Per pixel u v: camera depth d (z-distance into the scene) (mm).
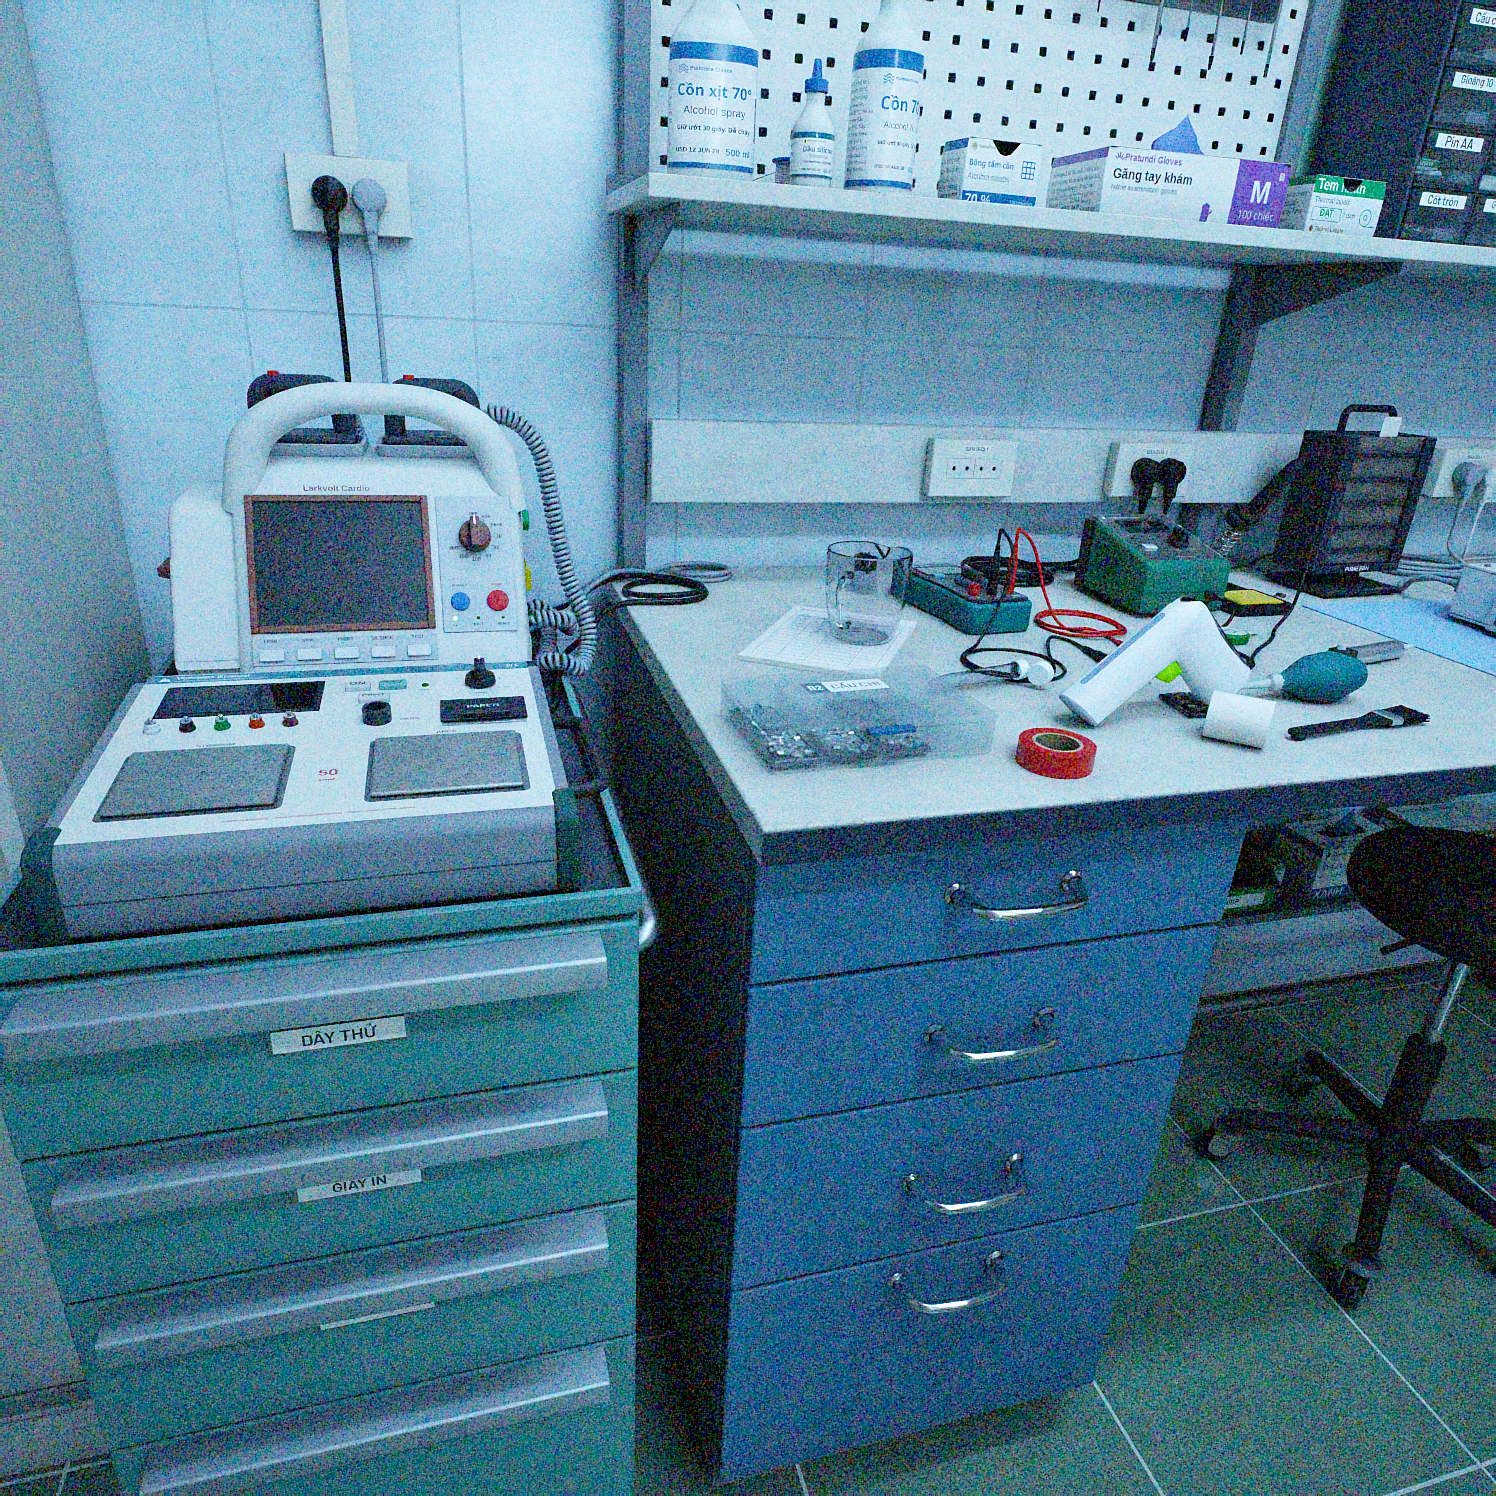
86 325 1103
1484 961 1248
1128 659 894
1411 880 1342
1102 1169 1036
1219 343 1485
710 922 925
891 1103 918
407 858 678
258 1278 754
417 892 690
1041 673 990
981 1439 1217
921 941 846
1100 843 857
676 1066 1135
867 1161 934
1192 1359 1326
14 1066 638
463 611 1003
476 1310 831
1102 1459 1203
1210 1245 1492
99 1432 1137
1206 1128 1711
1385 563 1448
